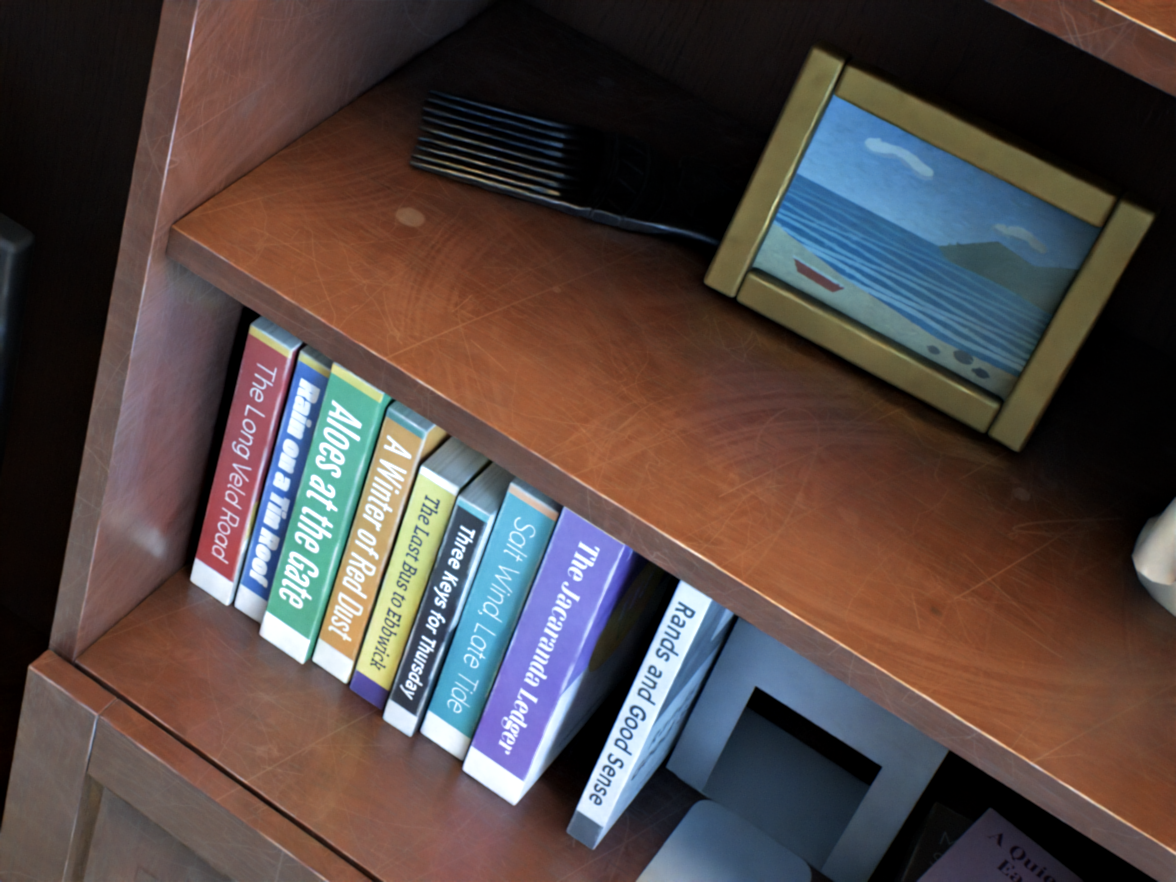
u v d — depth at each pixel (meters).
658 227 1.094
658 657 1.099
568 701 1.172
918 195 1.016
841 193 1.032
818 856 1.224
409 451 1.128
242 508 1.221
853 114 1.017
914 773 1.145
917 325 1.037
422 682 1.199
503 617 1.149
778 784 1.256
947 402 1.034
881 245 1.032
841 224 1.038
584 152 1.127
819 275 1.051
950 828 1.215
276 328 1.148
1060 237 0.992
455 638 1.178
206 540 1.252
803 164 1.036
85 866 1.292
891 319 1.042
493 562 1.134
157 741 1.193
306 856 1.158
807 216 1.044
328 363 1.137
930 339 1.036
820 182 1.035
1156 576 0.953
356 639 1.222
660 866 1.196
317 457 1.160
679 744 1.233
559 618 1.118
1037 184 0.980
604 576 1.086
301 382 1.150
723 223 1.106
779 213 1.050
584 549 1.085
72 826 1.265
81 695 1.205
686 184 1.123
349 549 1.190
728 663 1.183
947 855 1.171
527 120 1.138
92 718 1.201
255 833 1.165
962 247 1.014
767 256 1.060
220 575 1.260
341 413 1.134
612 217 1.092
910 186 1.016
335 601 1.217
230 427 1.194
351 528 1.182
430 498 1.133
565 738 1.230
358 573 1.195
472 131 1.123
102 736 1.204
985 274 1.013
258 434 1.184
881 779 1.160
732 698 1.193
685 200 1.117
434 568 1.150
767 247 1.059
